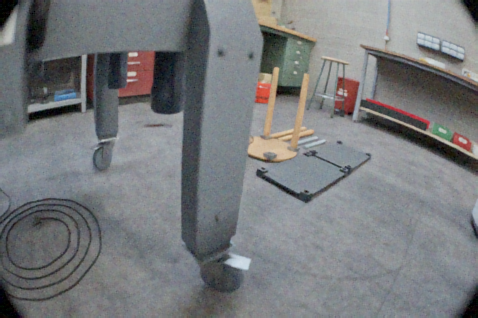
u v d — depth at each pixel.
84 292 0.414
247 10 0.330
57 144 1.096
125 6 0.233
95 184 0.832
